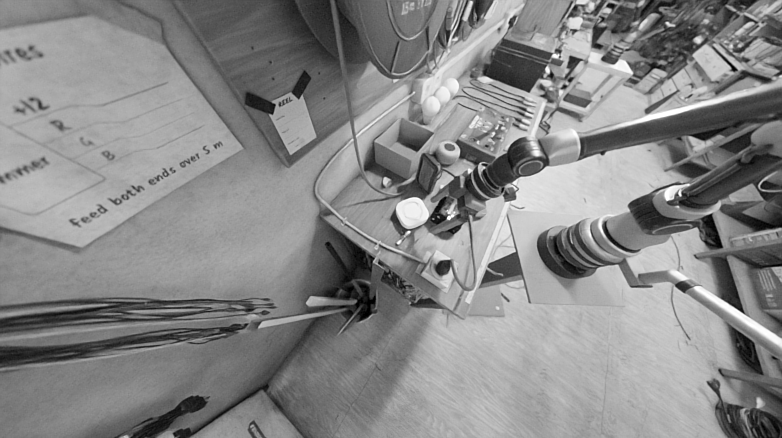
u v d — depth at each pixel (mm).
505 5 1091
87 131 153
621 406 953
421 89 637
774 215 1286
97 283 209
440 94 685
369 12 183
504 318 1170
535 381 1007
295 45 253
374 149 656
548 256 558
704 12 2251
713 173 248
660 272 368
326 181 516
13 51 112
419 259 496
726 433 892
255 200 351
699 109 171
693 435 893
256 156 308
